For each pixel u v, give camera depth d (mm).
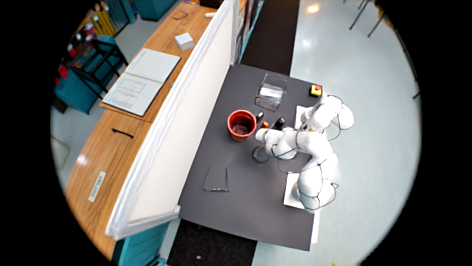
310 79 2355
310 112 1026
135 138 860
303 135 589
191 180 921
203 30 1261
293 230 843
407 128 2139
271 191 924
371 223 1569
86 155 796
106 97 939
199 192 897
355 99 2270
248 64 2386
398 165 1878
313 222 864
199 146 1007
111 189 741
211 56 777
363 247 1456
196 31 1251
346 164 1848
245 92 1200
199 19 1322
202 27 1277
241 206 881
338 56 2637
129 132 871
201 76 718
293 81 1276
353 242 1485
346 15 3304
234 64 1308
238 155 1000
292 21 2950
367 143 1983
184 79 522
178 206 835
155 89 984
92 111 1910
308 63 2494
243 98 1177
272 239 819
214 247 1425
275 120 1119
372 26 3266
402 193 1717
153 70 1045
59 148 1483
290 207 893
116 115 908
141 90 975
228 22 896
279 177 961
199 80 706
